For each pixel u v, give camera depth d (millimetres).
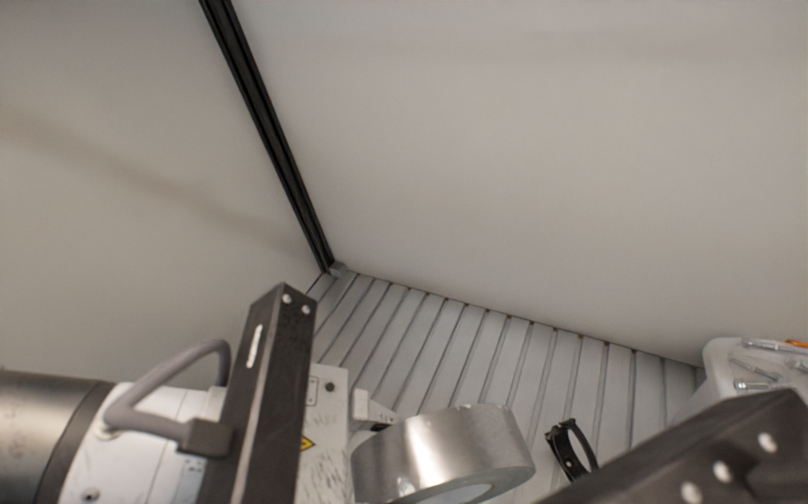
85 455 154
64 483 150
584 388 618
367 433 611
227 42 521
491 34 400
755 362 429
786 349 402
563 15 361
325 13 462
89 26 400
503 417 256
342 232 785
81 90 405
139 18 439
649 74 365
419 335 733
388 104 517
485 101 455
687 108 372
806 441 117
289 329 182
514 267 639
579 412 592
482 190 553
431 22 417
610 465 116
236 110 583
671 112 380
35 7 360
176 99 497
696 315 546
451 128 501
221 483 133
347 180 664
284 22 495
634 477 97
